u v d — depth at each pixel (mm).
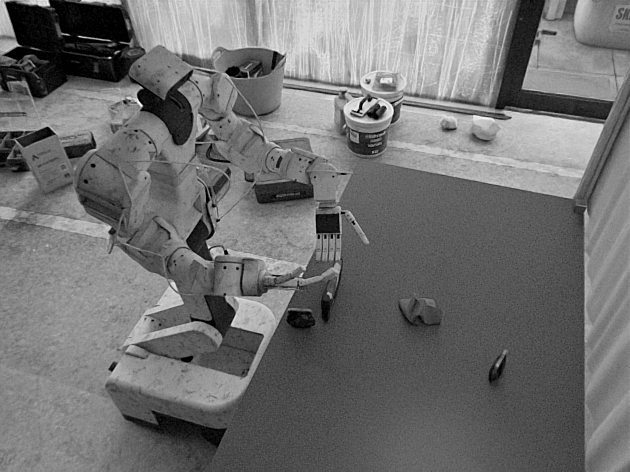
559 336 1558
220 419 1927
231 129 1649
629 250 1376
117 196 1150
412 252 1810
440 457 1314
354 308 1645
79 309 2678
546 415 1386
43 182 3273
